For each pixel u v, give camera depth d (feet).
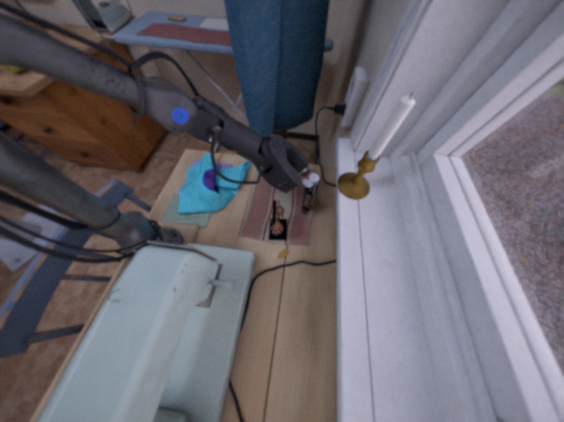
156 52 0.857
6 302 1.094
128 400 0.576
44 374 2.933
